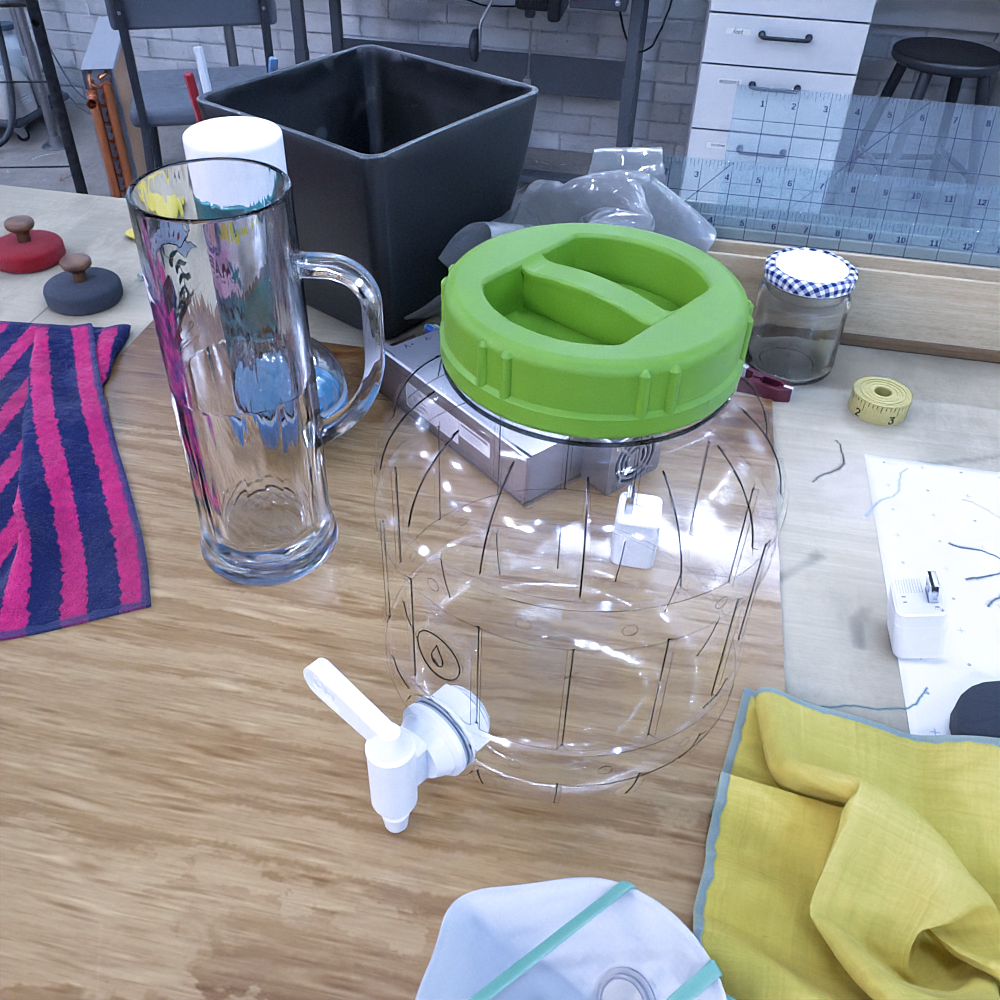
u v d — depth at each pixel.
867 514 0.613
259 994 0.378
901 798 0.452
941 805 0.446
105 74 2.665
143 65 3.659
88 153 3.414
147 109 2.413
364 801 0.445
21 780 0.449
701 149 2.895
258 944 0.393
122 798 0.443
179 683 0.495
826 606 0.550
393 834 0.432
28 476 0.601
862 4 2.570
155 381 0.707
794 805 0.428
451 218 0.722
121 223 0.915
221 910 0.404
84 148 3.450
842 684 0.506
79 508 0.593
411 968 0.387
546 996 0.369
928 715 0.492
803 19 2.623
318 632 0.524
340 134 0.821
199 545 0.574
